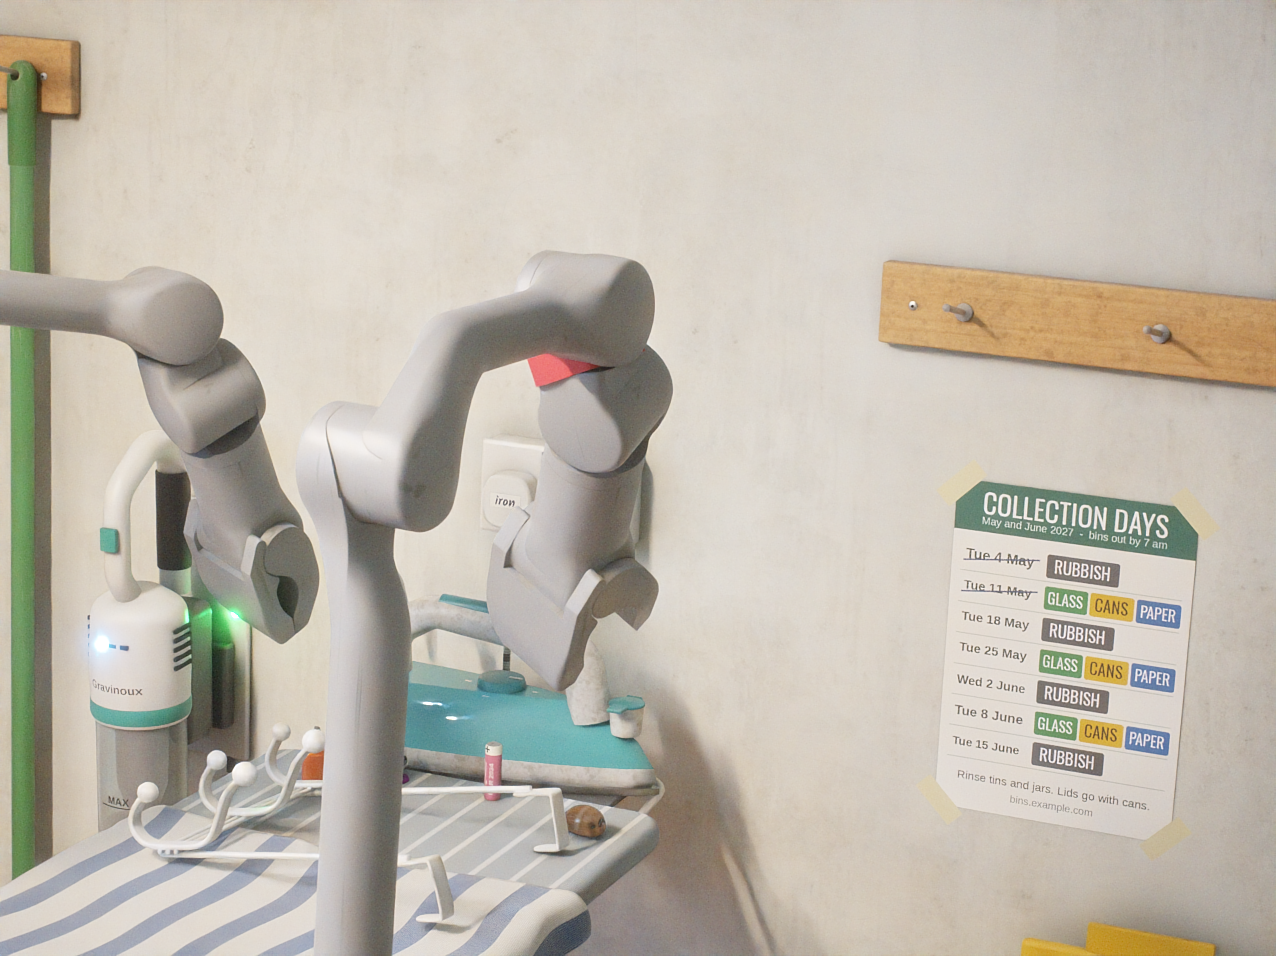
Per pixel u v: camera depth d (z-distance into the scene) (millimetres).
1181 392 2326
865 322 2422
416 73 2542
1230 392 2311
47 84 2676
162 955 2030
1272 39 2242
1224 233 2287
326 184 2600
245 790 2381
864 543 2462
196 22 2620
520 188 2524
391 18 2541
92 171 2697
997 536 2412
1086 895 2447
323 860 1587
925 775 2483
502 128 2519
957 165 2363
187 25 2624
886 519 2450
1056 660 2413
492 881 2198
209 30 2616
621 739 2437
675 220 2472
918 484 2432
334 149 2590
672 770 2580
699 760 2567
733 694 2541
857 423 2443
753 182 2437
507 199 2531
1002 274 2349
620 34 2458
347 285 2613
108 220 2700
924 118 2366
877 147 2387
